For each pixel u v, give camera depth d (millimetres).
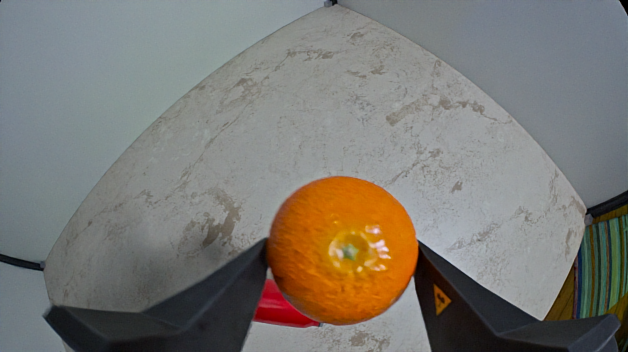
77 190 435
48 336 284
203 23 414
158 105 487
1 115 161
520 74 302
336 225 70
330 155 406
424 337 281
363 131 414
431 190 360
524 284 273
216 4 397
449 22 361
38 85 217
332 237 68
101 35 271
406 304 305
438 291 64
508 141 365
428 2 363
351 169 392
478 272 300
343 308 67
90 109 352
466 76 426
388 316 303
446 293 60
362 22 531
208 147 450
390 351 282
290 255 72
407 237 73
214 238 382
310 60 496
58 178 367
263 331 318
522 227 308
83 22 223
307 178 397
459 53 399
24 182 280
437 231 336
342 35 517
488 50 332
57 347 290
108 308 355
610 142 172
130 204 435
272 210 386
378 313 72
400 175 376
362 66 470
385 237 69
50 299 376
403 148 392
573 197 297
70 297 373
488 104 400
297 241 71
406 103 423
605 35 88
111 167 486
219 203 404
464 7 306
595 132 201
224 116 472
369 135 409
